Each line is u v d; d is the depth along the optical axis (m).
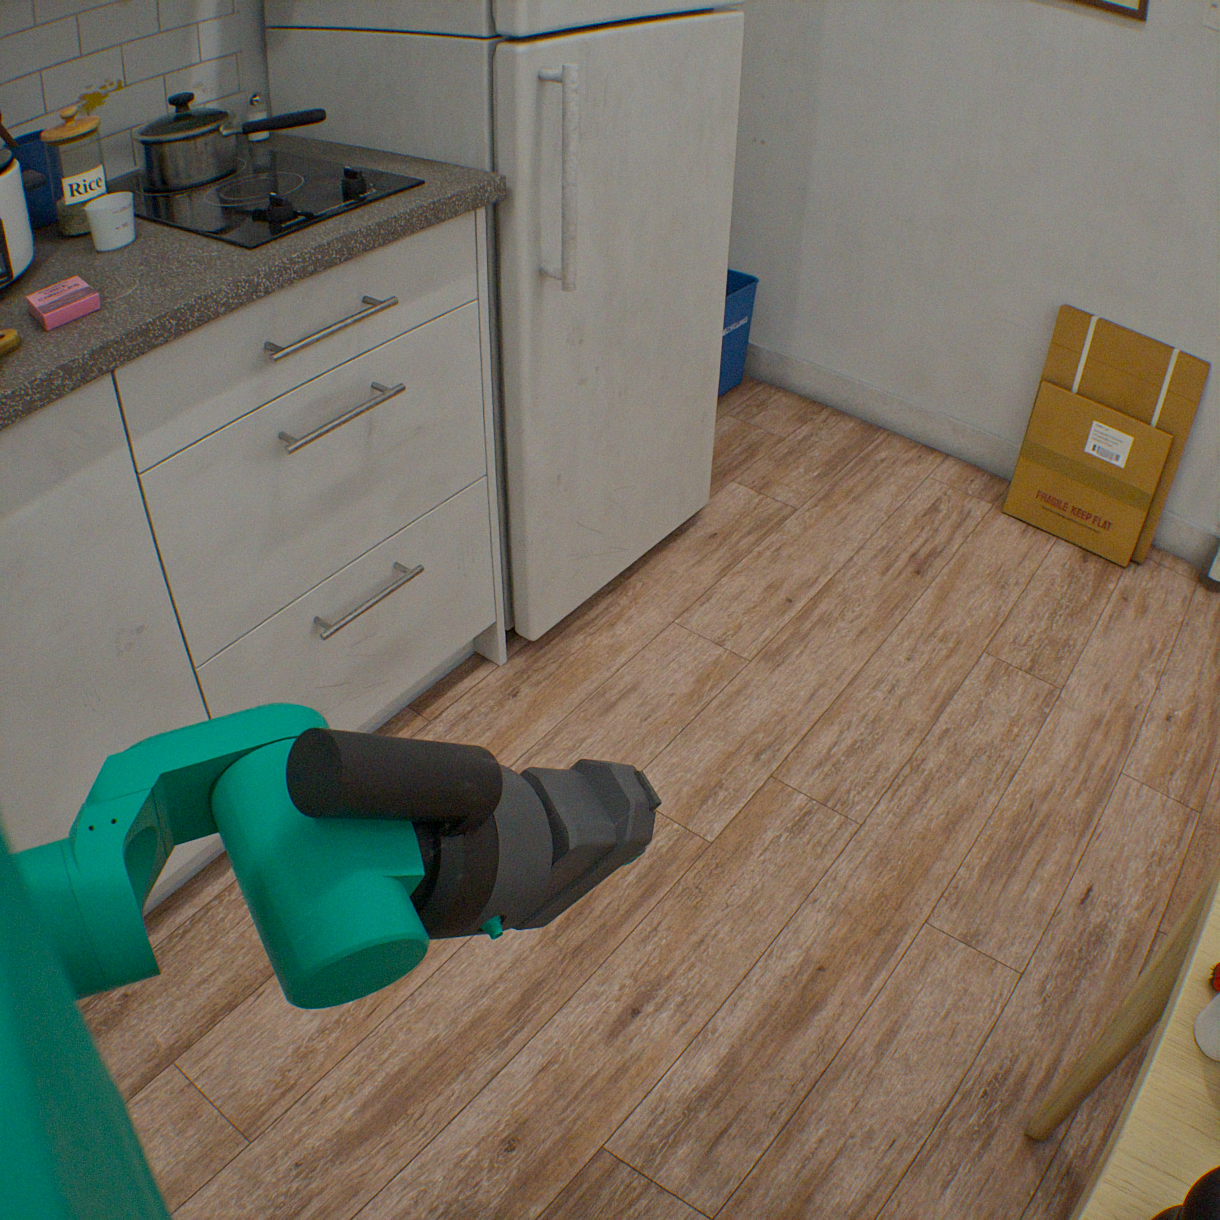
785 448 2.544
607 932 1.518
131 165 1.463
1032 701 1.903
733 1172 1.230
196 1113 1.242
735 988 1.450
